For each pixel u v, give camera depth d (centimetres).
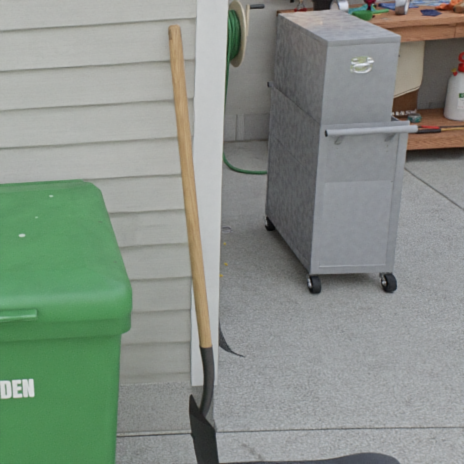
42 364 163.4
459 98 472.2
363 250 327.2
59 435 171.4
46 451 173.2
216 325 242.9
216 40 212.5
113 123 220.7
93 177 225.7
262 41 490.2
